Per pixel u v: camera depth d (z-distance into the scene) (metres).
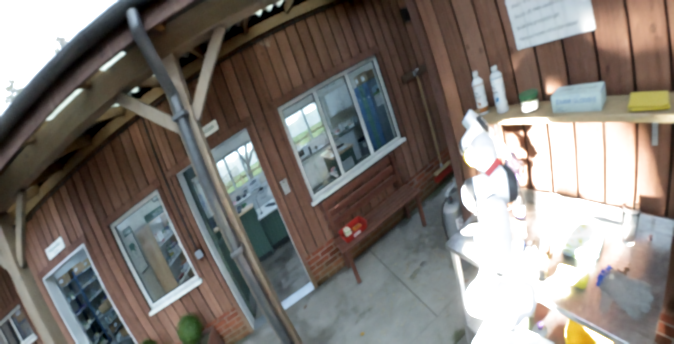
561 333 0.983
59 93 0.772
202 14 1.228
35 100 0.688
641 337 0.359
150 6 0.918
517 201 1.142
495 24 1.067
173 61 1.196
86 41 0.748
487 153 0.759
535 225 1.052
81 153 2.037
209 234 2.898
